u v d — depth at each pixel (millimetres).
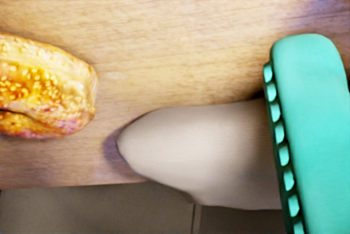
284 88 99
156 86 527
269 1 419
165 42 471
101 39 475
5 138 643
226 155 511
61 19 458
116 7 440
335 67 104
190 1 427
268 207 576
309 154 90
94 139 626
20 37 474
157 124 537
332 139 92
